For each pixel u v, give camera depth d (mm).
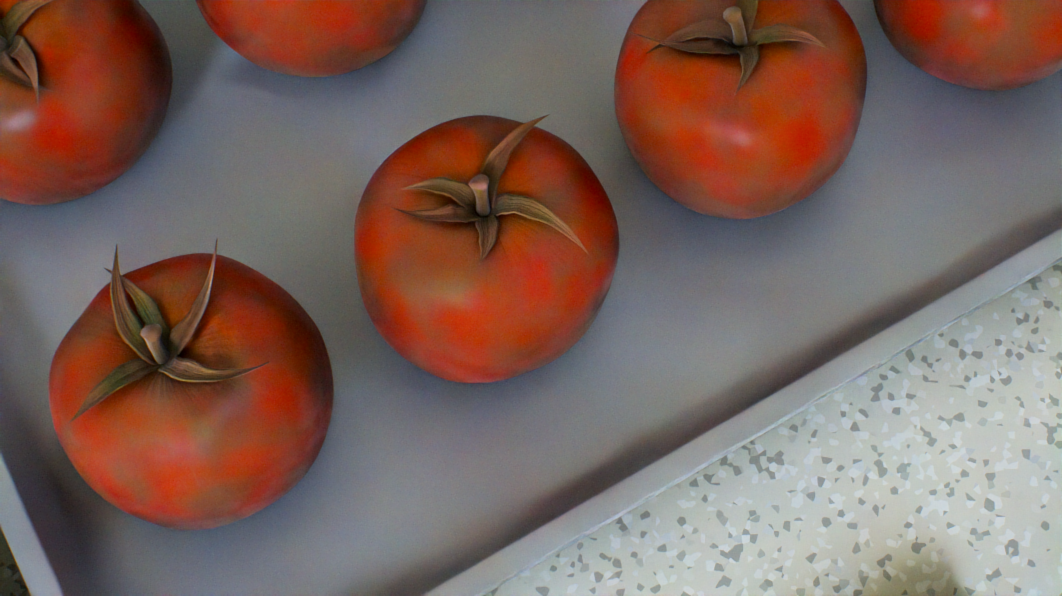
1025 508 411
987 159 445
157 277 383
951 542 408
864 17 463
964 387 424
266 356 375
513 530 404
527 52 460
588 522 387
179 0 467
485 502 410
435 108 453
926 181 443
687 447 393
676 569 406
